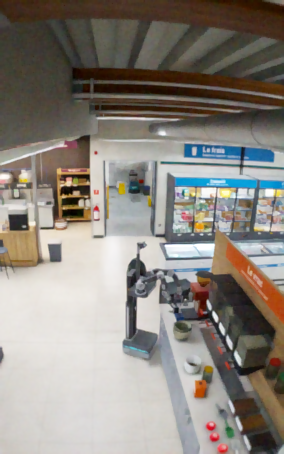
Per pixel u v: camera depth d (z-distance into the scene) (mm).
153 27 1376
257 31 647
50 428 2844
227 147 8384
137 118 6553
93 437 2789
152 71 2461
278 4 518
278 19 545
